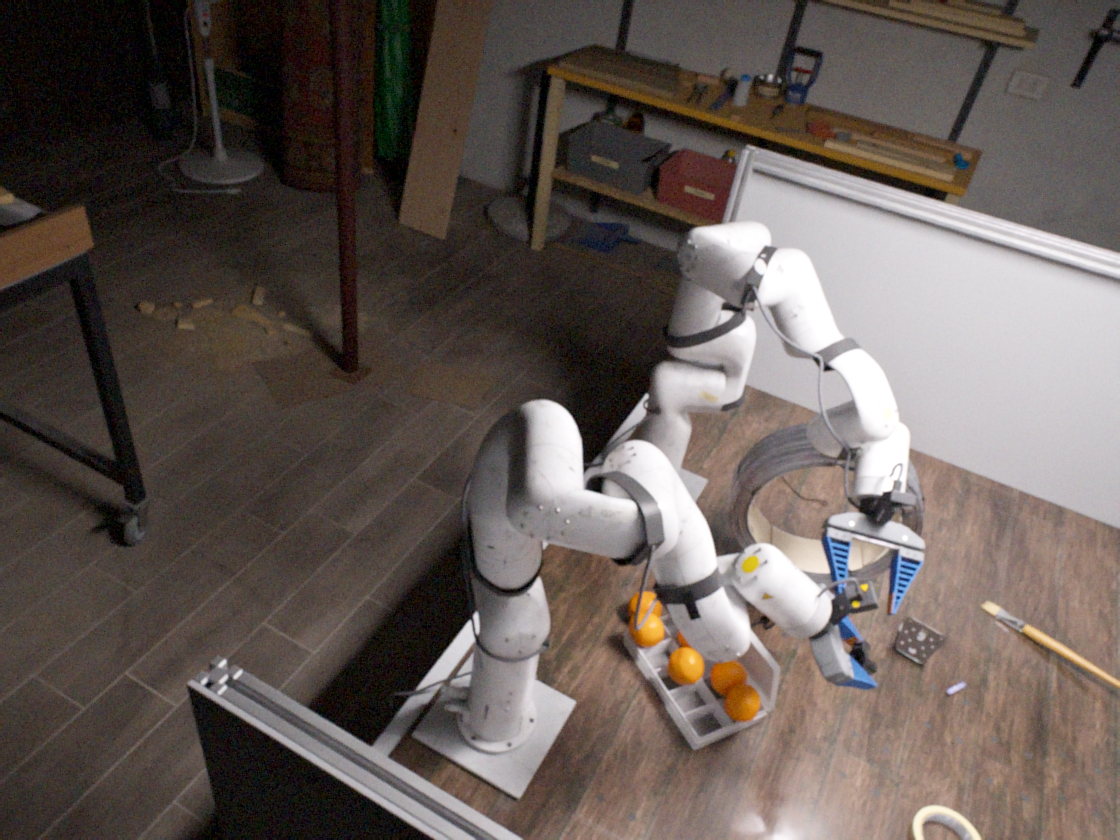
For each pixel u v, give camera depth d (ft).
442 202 13.271
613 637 5.017
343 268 9.674
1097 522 6.284
